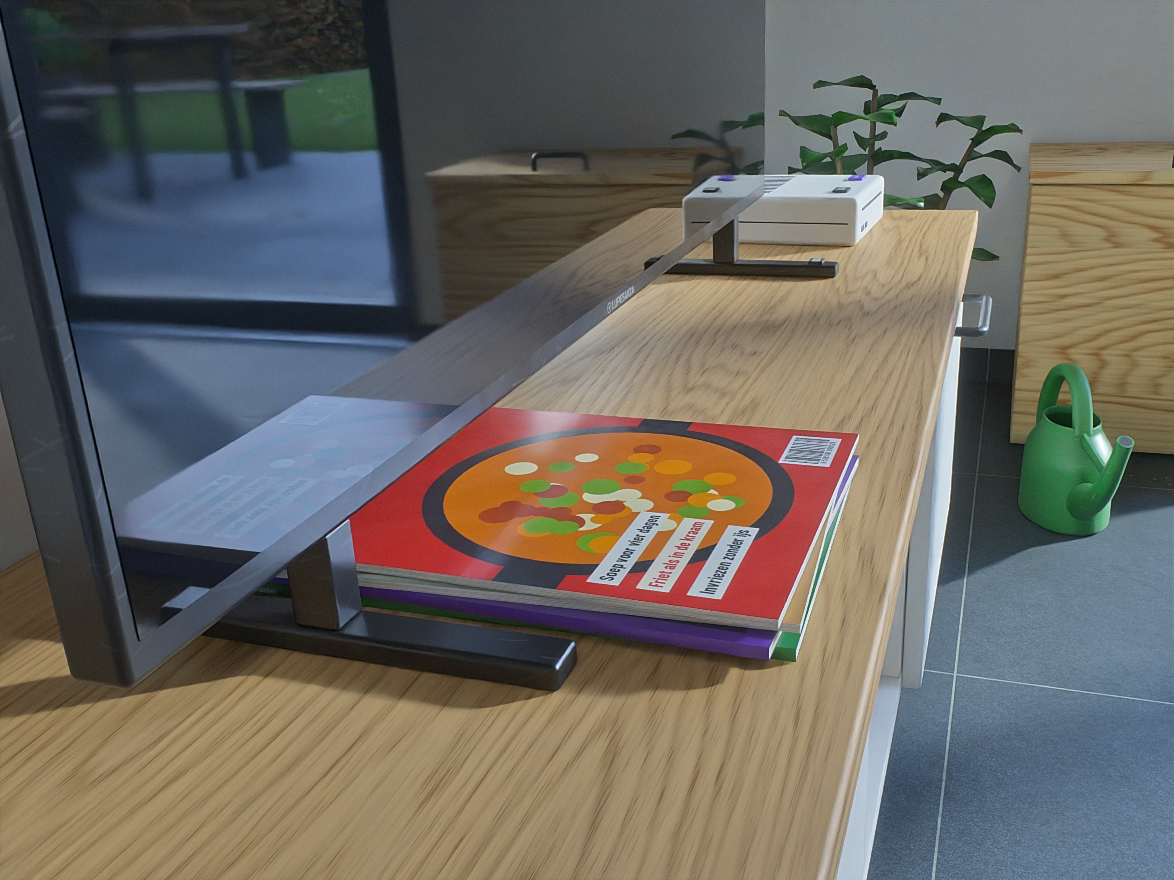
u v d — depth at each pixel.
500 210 0.580
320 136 0.425
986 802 1.088
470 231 0.549
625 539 0.516
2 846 0.373
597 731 0.416
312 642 0.473
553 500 0.562
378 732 0.422
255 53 0.385
